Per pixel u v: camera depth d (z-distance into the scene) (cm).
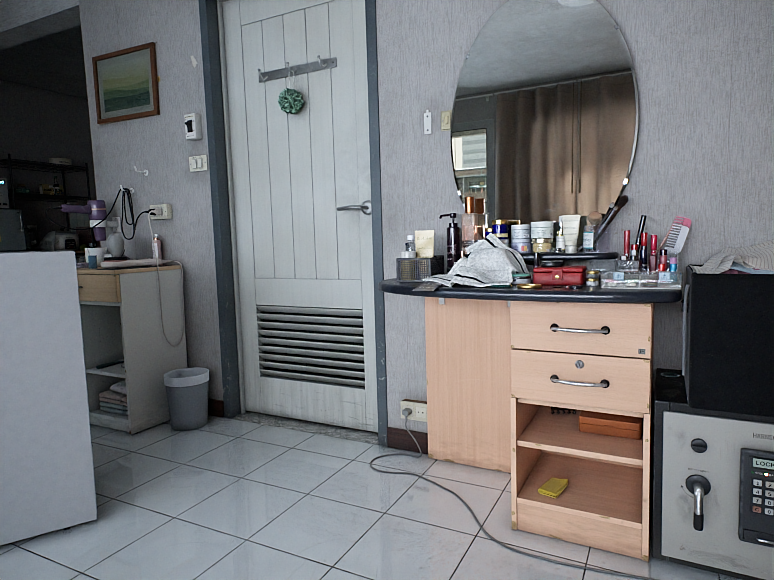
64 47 402.2
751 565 129.6
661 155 164.4
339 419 242.2
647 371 134.9
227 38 250.1
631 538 141.6
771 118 151.1
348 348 238.0
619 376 138.1
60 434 160.0
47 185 501.6
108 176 285.9
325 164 232.5
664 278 133.2
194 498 181.1
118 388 252.3
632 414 139.3
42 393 156.9
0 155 475.8
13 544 157.5
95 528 164.4
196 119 248.4
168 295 258.4
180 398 243.2
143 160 272.1
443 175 197.8
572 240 167.3
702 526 129.3
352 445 222.6
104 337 261.8
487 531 155.9
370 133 209.6
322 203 235.3
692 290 128.1
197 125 248.9
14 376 153.1
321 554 146.9
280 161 243.7
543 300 138.9
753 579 130.9
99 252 276.6
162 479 196.4
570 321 142.4
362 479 191.2
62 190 513.0
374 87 206.8
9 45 338.2
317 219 237.4
